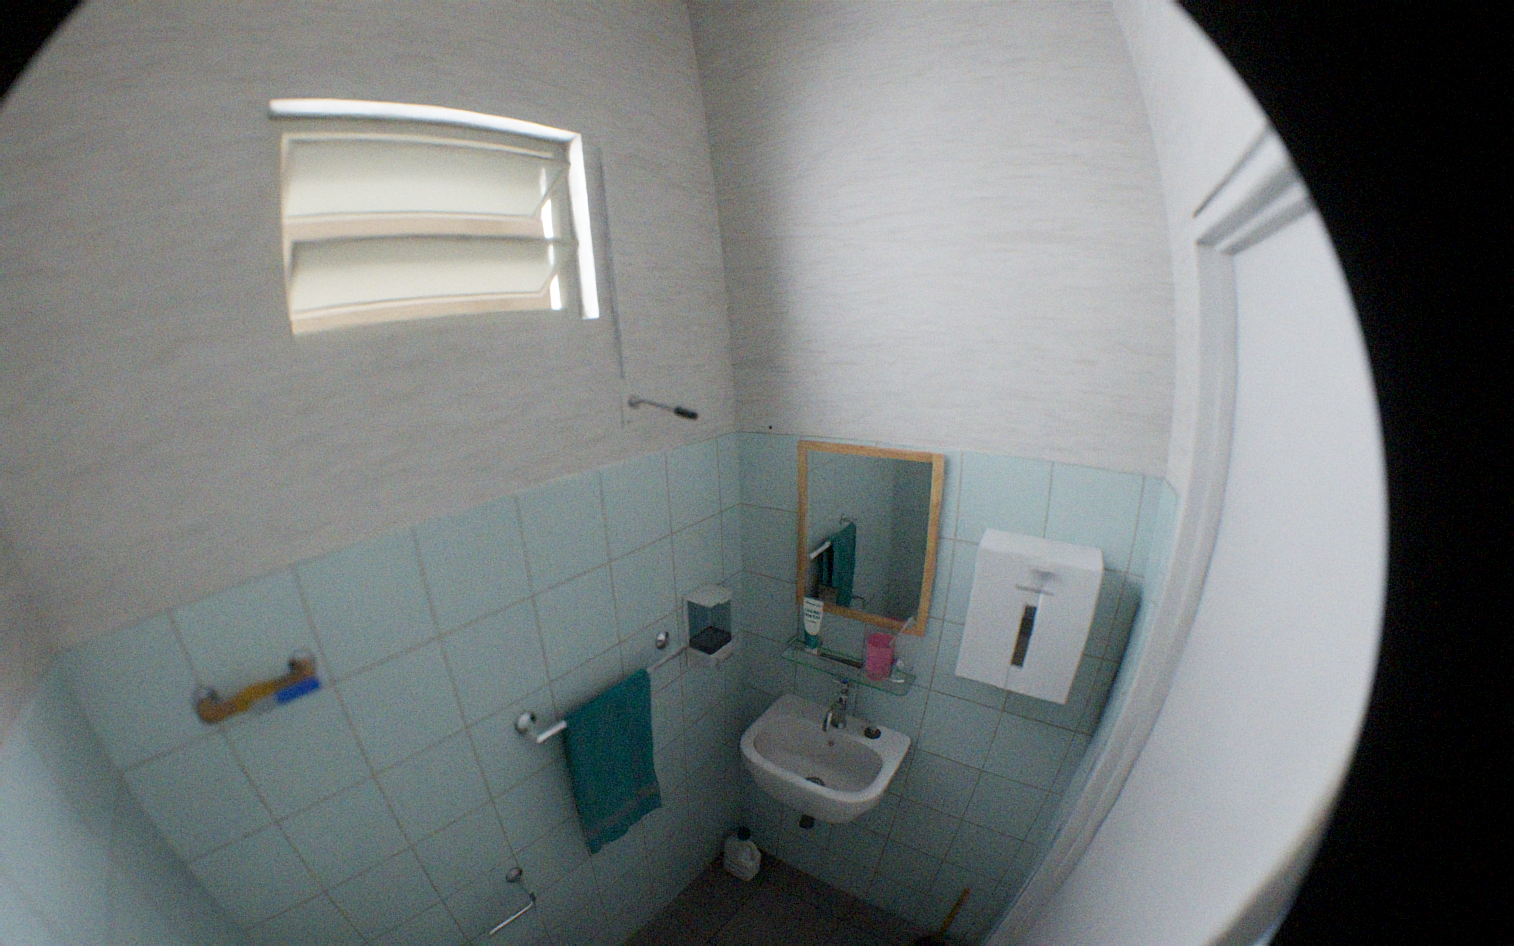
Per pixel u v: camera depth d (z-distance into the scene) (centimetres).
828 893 150.4
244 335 54.2
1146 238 51.1
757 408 128.0
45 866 18.9
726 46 94.0
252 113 44.6
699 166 109.0
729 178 110.2
